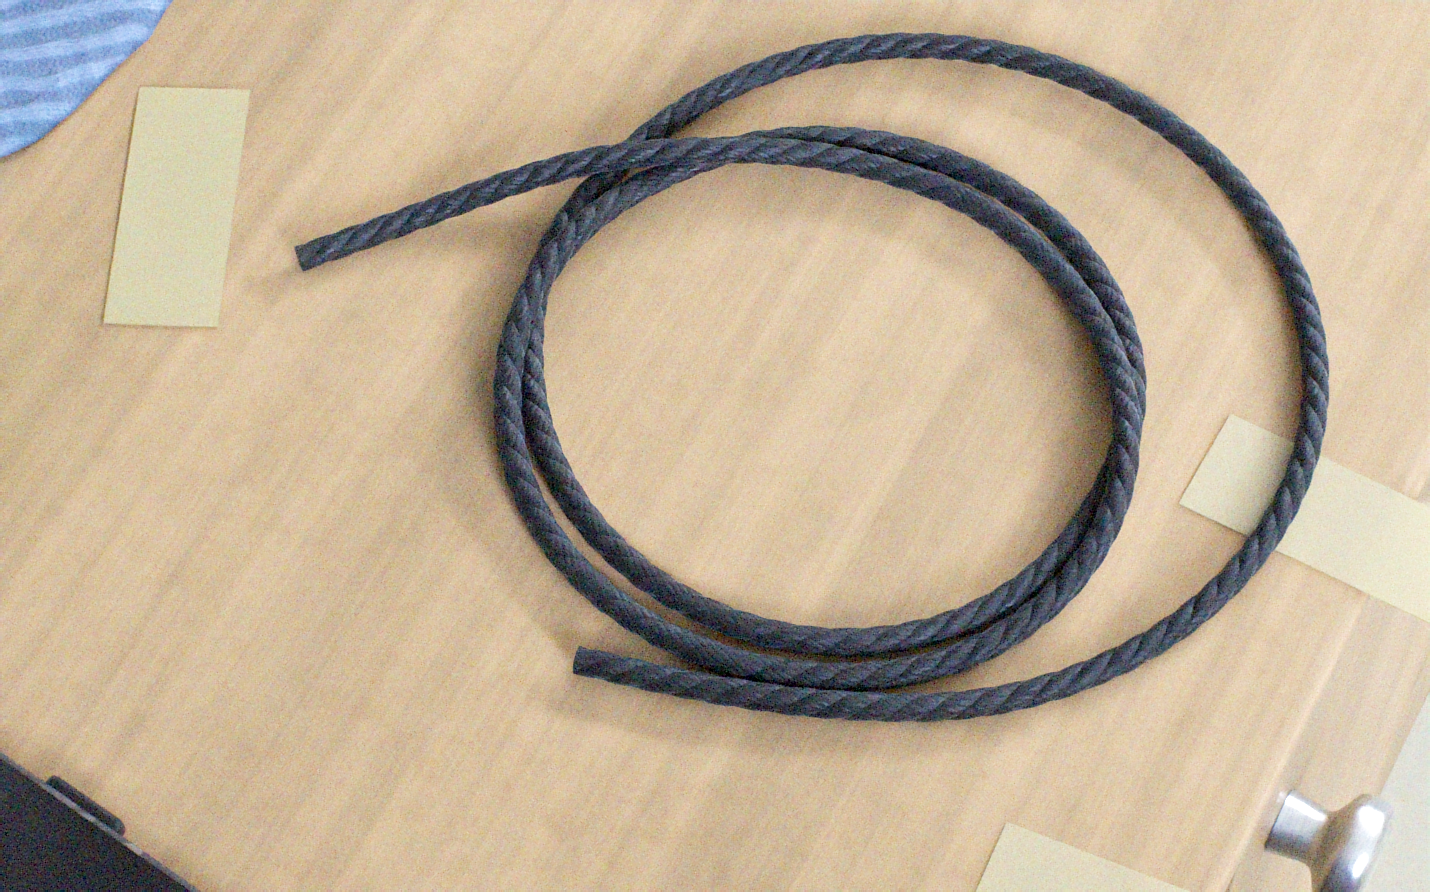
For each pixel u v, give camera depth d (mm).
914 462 572
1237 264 589
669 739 549
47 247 592
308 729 550
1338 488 569
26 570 563
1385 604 864
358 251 589
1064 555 558
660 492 569
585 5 614
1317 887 820
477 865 539
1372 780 1194
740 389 578
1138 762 547
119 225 594
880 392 578
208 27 613
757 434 574
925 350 581
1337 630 557
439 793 545
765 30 611
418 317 585
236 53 610
